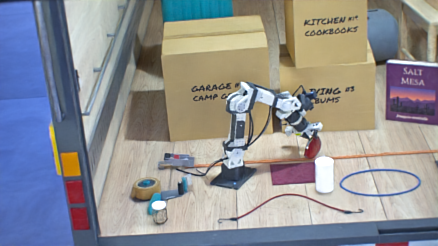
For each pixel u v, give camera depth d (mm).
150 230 3150
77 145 2865
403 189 3282
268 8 5574
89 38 3394
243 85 3343
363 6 3563
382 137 3708
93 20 3511
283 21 5299
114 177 3559
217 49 3665
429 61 3806
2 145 5932
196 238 3075
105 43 3776
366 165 3484
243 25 3941
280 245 3026
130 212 3283
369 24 4378
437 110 3740
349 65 3662
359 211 3158
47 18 2674
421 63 3709
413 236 3001
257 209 3229
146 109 4194
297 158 3583
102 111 3505
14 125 6235
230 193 3358
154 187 3343
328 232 3043
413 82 3733
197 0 4332
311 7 3552
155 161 3666
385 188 3299
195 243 3045
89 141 3238
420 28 4979
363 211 3156
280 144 3723
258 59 3672
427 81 3703
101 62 3639
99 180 3412
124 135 3935
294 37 3607
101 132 3449
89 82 3333
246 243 3024
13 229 4871
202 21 4044
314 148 3545
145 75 4624
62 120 2826
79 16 3216
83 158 2892
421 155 3526
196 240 3063
